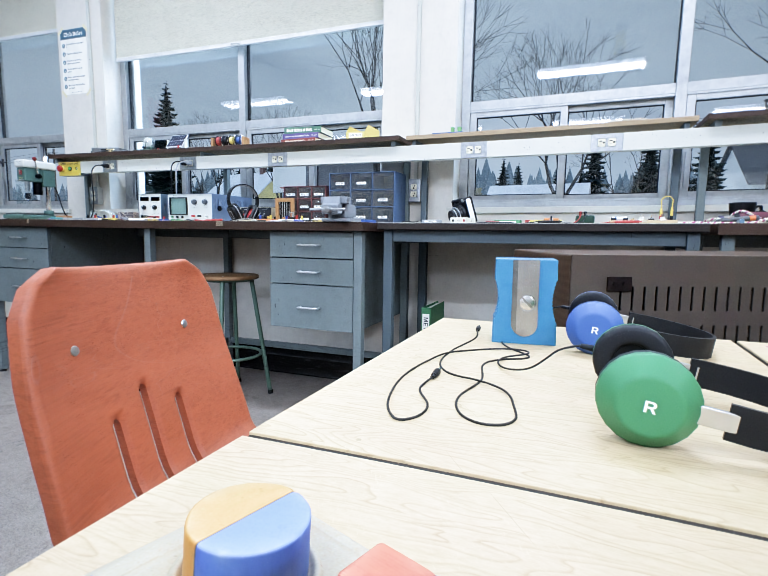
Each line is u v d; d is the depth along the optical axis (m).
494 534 0.265
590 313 0.650
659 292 1.060
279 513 0.206
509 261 0.720
